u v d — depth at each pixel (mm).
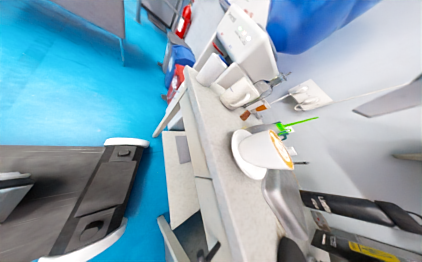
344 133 330
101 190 353
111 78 728
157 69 1134
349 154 321
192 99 196
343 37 336
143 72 968
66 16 722
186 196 519
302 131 412
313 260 174
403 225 185
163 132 605
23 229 252
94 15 530
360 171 305
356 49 316
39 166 306
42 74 501
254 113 495
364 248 201
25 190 231
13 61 458
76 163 356
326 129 361
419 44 246
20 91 432
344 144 329
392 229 266
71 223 287
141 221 490
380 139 282
